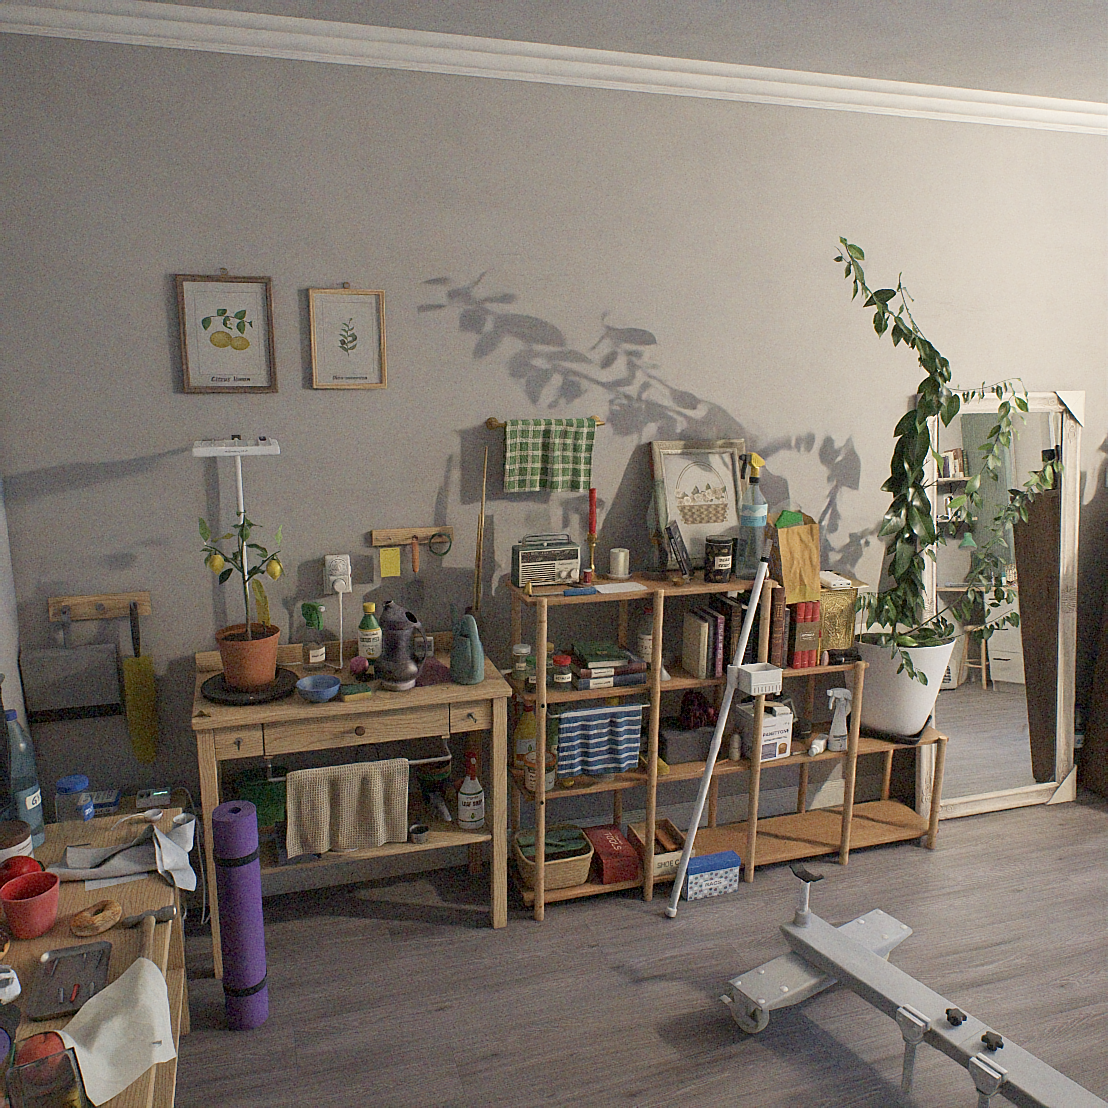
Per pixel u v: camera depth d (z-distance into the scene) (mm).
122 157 2605
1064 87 3216
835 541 3578
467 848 3362
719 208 3160
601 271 3083
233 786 2965
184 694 2962
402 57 2734
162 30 2534
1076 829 3662
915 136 3323
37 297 2614
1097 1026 2619
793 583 3141
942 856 3461
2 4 2412
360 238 2837
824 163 3240
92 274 2642
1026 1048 2535
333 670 2953
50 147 2549
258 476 2892
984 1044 2268
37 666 2751
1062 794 3860
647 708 3482
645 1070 2443
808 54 2870
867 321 3421
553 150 2954
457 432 3050
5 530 2690
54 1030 1584
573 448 3105
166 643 2913
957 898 3205
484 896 3183
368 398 2942
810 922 2719
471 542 3143
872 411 3507
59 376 2671
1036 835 3614
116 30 2511
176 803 2908
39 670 2757
